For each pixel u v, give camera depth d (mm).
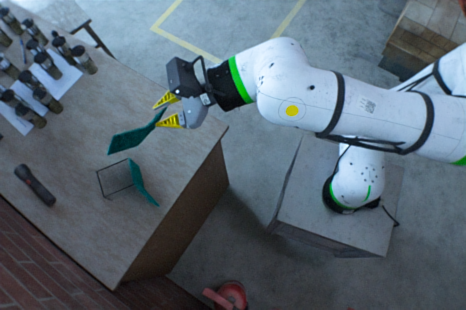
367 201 903
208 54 2001
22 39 1155
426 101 499
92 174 961
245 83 598
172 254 1382
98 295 779
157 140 993
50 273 704
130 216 915
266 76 497
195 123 651
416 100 507
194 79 596
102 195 938
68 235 899
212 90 608
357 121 495
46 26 1171
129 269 879
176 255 1472
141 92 1053
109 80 1073
